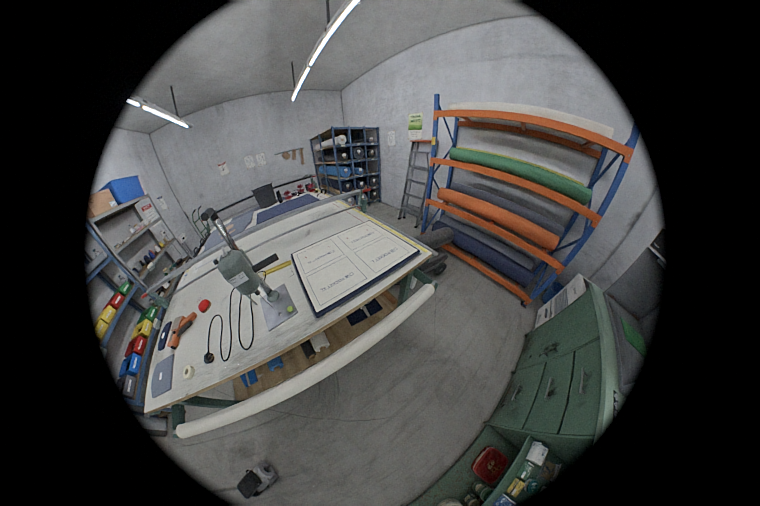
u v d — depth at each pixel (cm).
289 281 60.1
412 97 154.9
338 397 75.9
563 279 98.2
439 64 94.3
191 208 180.5
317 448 44.4
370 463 38.5
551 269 111.1
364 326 103.8
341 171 255.4
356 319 107.0
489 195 135.1
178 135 90.9
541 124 45.5
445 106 131.5
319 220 106.8
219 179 203.4
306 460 35.9
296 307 49.8
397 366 94.2
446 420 57.3
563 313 54.3
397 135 220.6
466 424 51.4
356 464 37.7
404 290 92.2
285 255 75.2
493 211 121.3
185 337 30.1
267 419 53.6
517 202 126.2
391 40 83.2
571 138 44.9
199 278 55.0
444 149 172.0
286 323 44.3
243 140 197.1
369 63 142.0
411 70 123.5
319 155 332.7
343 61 129.2
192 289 52.4
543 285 90.8
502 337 96.6
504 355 83.7
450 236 154.5
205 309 42.6
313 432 53.4
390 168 278.6
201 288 53.8
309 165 332.1
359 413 67.2
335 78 184.3
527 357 65.4
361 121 265.8
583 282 52.3
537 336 70.5
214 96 90.4
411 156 212.3
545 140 68.1
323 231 93.0
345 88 235.8
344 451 44.8
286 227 102.7
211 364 26.4
